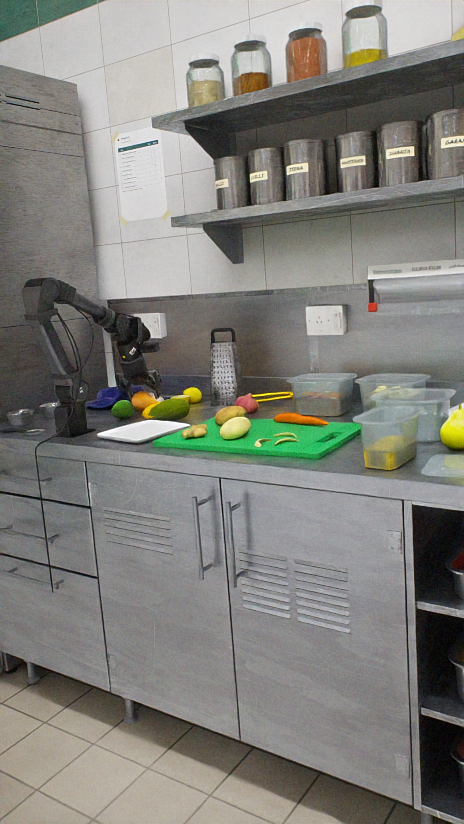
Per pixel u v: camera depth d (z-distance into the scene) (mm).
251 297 2259
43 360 2352
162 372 2530
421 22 1817
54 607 2019
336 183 2026
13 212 2230
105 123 2468
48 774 1831
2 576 2137
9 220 2219
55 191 2369
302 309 2163
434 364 1960
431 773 1494
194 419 2022
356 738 1507
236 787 1733
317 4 1962
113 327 2019
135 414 2170
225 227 2194
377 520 1382
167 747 1901
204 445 1639
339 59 1955
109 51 2401
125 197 2477
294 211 1889
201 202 2301
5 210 2205
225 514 1598
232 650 1663
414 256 1937
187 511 1662
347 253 2047
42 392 2353
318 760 1576
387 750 1468
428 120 1678
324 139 1867
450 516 1543
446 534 1523
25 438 1932
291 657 1566
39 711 2108
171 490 1679
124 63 2374
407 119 1881
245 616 1620
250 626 1617
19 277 2258
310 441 1600
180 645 1757
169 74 2280
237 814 1646
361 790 1693
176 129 2069
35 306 1809
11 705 2150
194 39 2204
